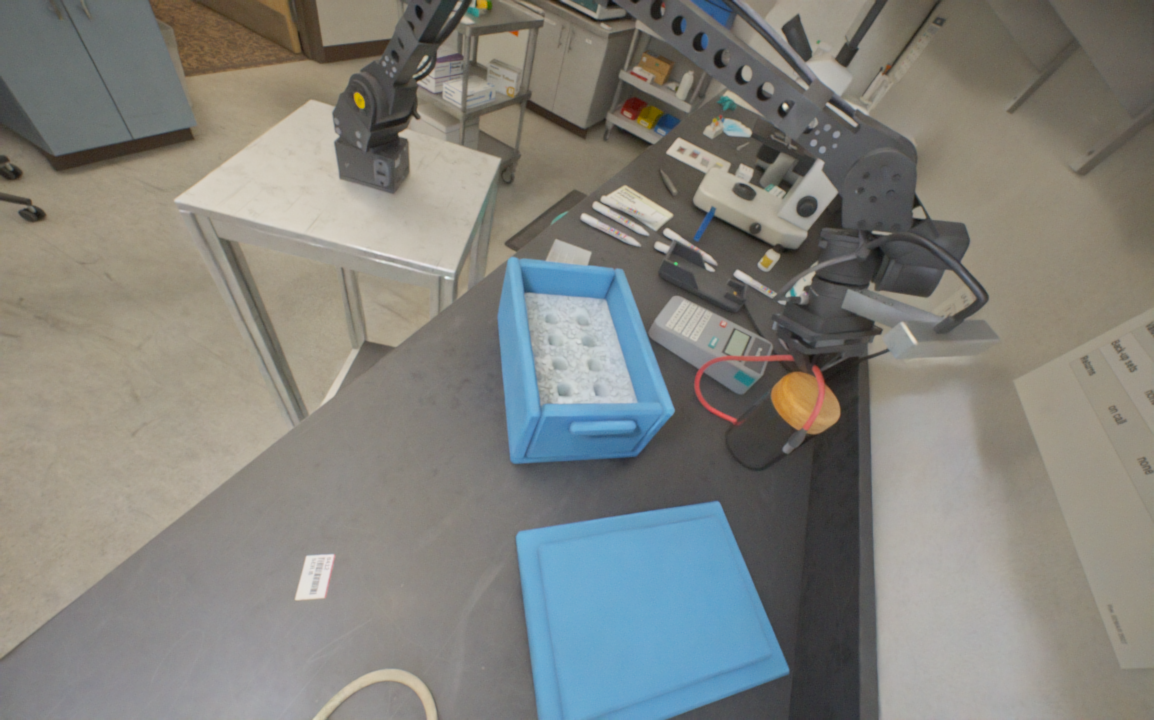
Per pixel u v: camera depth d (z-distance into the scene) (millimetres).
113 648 335
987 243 615
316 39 2826
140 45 1687
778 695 450
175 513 1134
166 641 346
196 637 352
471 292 694
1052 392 397
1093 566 299
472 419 550
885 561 469
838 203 1439
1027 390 421
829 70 878
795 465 660
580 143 3338
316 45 2850
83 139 1686
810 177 1021
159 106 1838
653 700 375
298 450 466
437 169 852
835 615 455
